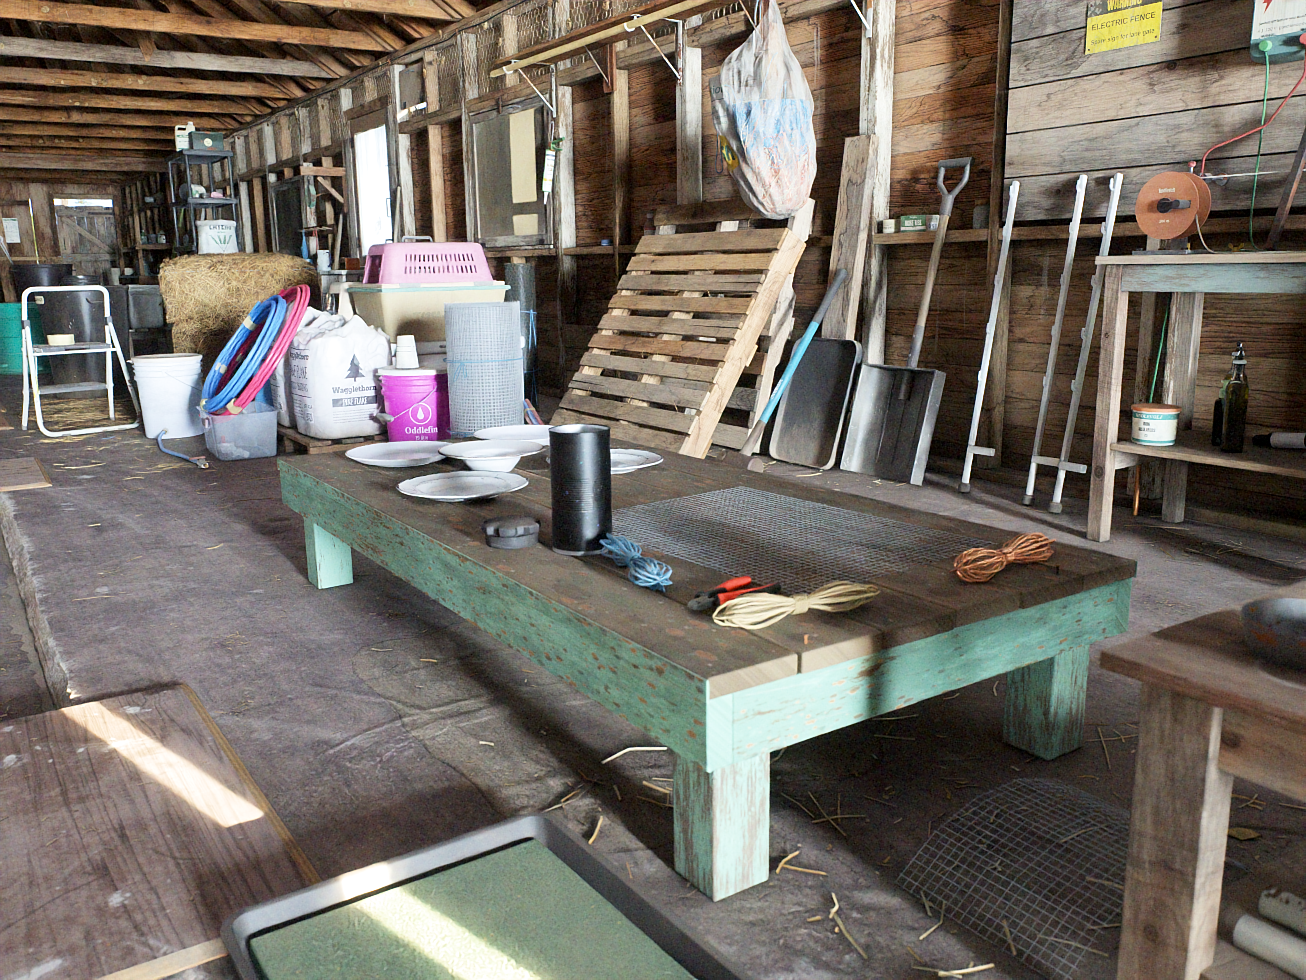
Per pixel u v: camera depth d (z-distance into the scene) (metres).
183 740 1.776
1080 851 1.422
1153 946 1.004
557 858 1.364
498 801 1.579
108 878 1.374
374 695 1.981
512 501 2.121
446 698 1.960
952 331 3.961
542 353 6.665
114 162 14.445
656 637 1.334
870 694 1.359
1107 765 1.661
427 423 4.272
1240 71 2.894
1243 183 2.925
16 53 7.547
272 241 11.110
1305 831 1.462
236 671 2.111
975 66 3.728
